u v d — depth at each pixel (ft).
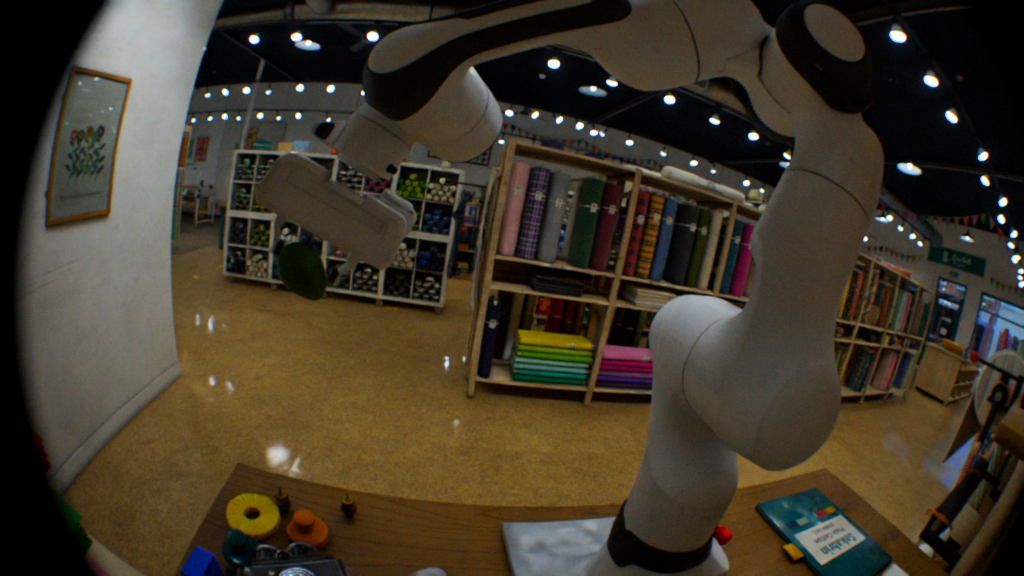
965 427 2.129
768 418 0.750
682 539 1.073
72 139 1.799
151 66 3.101
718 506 1.049
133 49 2.418
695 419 1.193
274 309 11.221
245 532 1.108
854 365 13.018
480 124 1.231
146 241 4.462
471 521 1.711
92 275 2.966
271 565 0.864
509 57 21.220
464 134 1.216
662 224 8.990
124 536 1.966
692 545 1.085
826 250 0.882
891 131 13.308
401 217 1.517
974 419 2.275
